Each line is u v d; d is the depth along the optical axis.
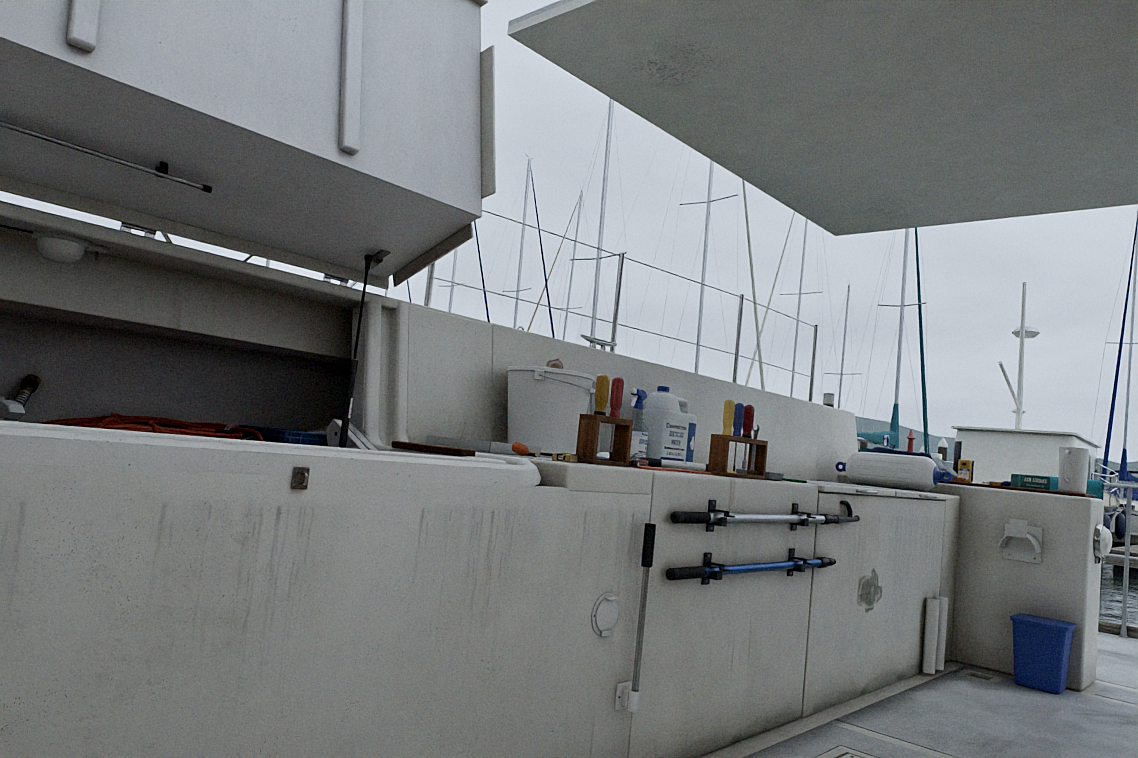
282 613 1.269
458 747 1.539
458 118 1.955
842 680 2.822
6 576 0.998
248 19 1.566
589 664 1.818
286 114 1.597
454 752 1.532
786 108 3.088
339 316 2.272
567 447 2.303
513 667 1.643
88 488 1.063
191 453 1.163
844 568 2.816
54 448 1.036
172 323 1.939
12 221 1.578
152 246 1.738
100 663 1.078
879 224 4.370
